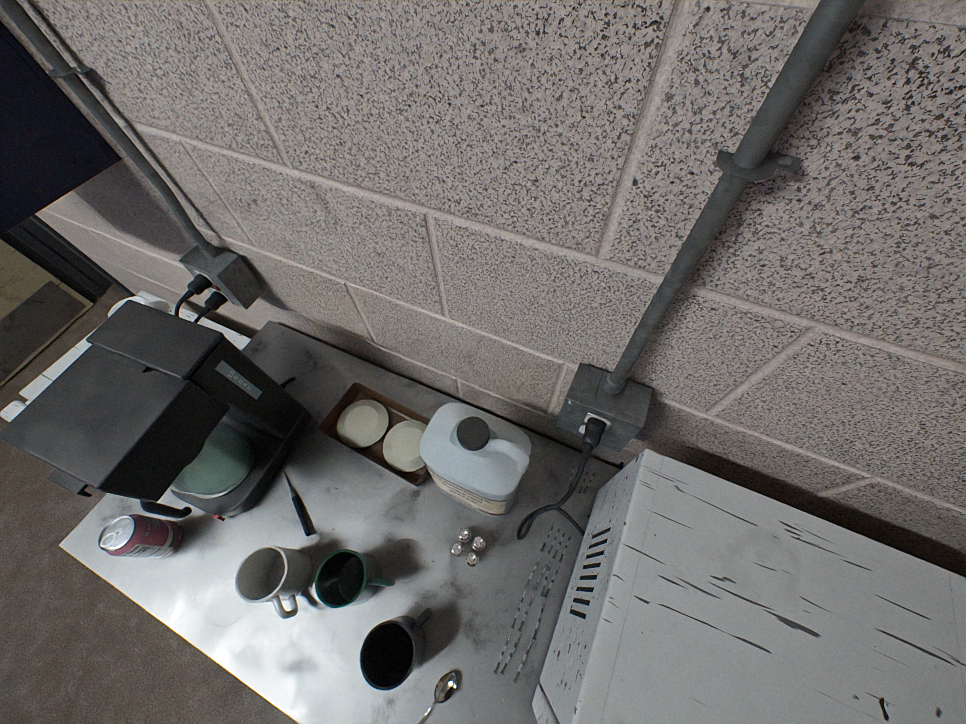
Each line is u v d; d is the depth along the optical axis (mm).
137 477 491
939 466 399
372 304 674
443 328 631
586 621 448
